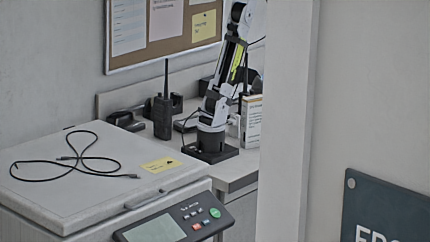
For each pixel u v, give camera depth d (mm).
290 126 834
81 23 2972
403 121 766
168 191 2557
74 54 2973
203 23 3439
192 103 3399
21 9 2769
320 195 838
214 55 3547
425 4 735
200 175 2657
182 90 3405
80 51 2991
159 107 3003
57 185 2477
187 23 3368
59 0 2880
